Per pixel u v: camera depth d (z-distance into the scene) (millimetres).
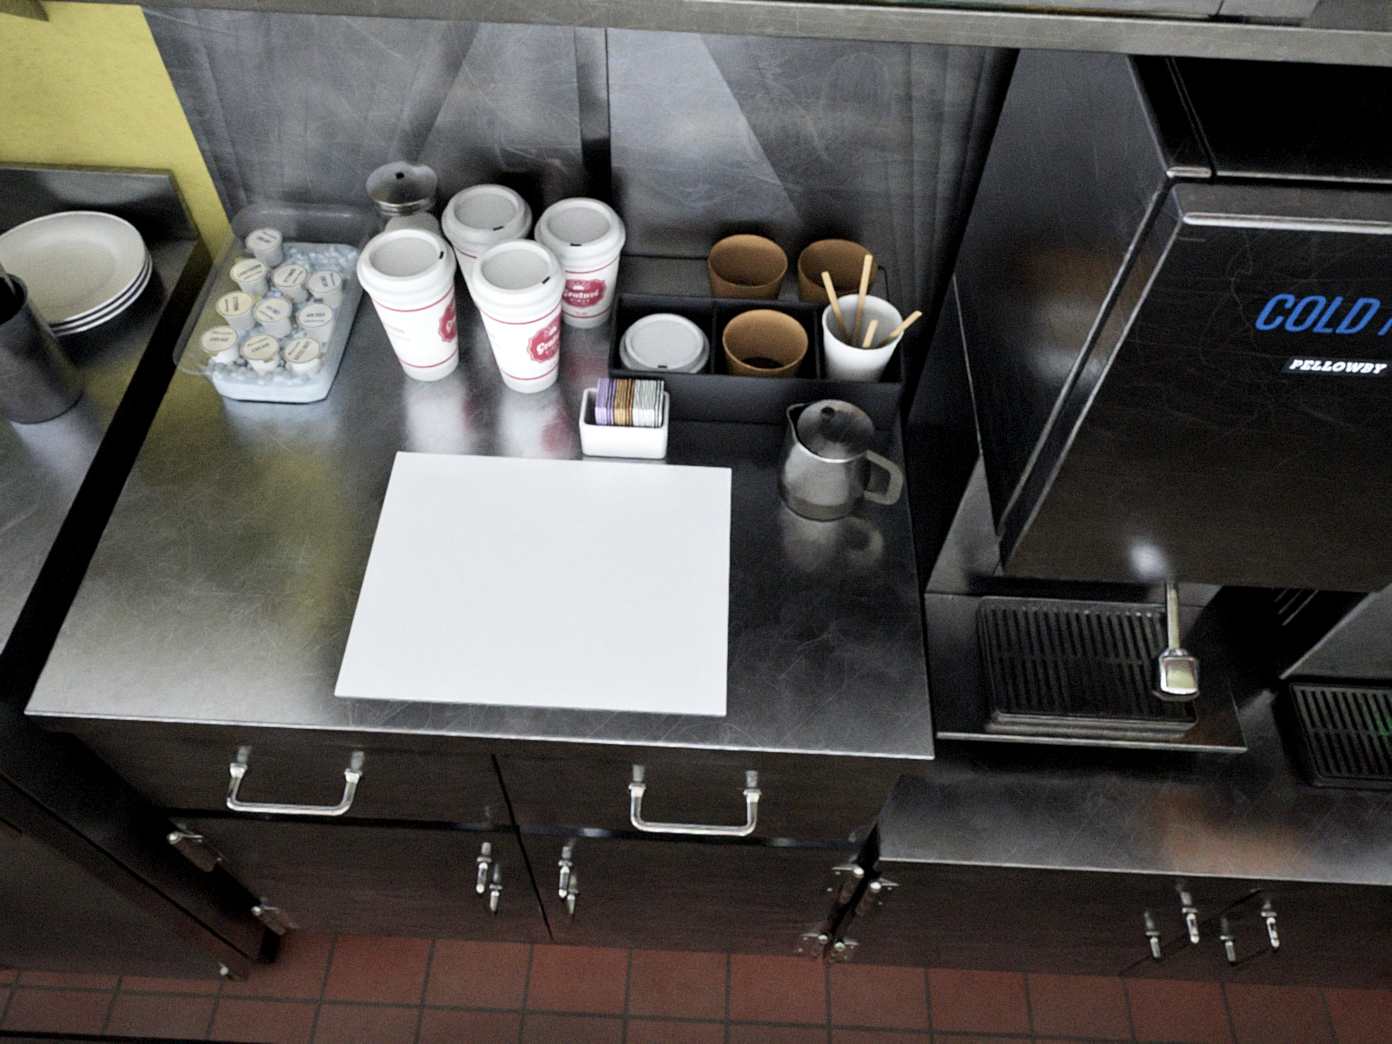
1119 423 756
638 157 1133
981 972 1636
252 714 892
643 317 1129
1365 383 713
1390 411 734
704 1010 1594
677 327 1098
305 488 1031
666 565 988
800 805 1015
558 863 1200
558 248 1068
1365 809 1162
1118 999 1619
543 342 1050
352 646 929
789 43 1020
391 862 1223
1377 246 619
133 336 1144
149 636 932
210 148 1146
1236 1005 1619
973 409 1052
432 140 1127
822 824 1057
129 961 1416
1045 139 866
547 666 923
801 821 1052
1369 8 628
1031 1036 1585
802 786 974
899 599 976
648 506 1027
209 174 1175
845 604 972
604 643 938
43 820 996
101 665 915
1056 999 1617
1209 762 1189
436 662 922
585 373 1131
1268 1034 1596
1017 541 890
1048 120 861
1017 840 1131
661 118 1093
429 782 1005
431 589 966
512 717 897
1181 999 1622
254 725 889
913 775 1170
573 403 1105
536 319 1015
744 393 1058
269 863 1246
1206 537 868
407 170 1096
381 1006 1584
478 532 1004
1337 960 1388
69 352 1127
